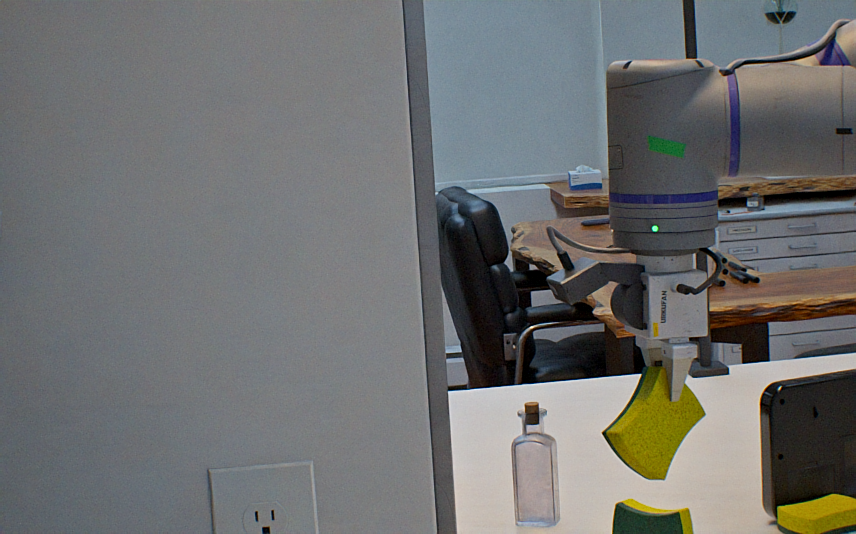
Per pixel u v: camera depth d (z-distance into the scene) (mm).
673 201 1724
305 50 1469
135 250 1474
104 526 1500
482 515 2292
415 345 1509
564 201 7024
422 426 1519
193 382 1493
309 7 1464
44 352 1476
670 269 1754
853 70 1735
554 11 7303
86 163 1461
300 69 1470
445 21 7260
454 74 7291
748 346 4509
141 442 1495
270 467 1504
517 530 2219
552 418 2771
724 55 7402
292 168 1480
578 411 2804
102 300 1476
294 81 1471
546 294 7360
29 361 1476
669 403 1777
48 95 1450
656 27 7356
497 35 7290
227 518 1505
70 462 1490
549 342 5516
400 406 1515
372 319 1503
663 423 1773
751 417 2691
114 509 1499
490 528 2235
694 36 2925
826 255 6935
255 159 1475
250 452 1506
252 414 1502
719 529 2164
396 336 1507
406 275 1501
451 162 7335
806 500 2166
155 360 1487
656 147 1719
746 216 6868
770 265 6918
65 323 1475
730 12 7382
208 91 1464
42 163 1457
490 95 7318
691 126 1716
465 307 5152
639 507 2040
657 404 1770
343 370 1505
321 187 1484
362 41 1473
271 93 1470
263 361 1497
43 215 1462
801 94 1715
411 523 1528
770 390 2148
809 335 6969
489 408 2862
